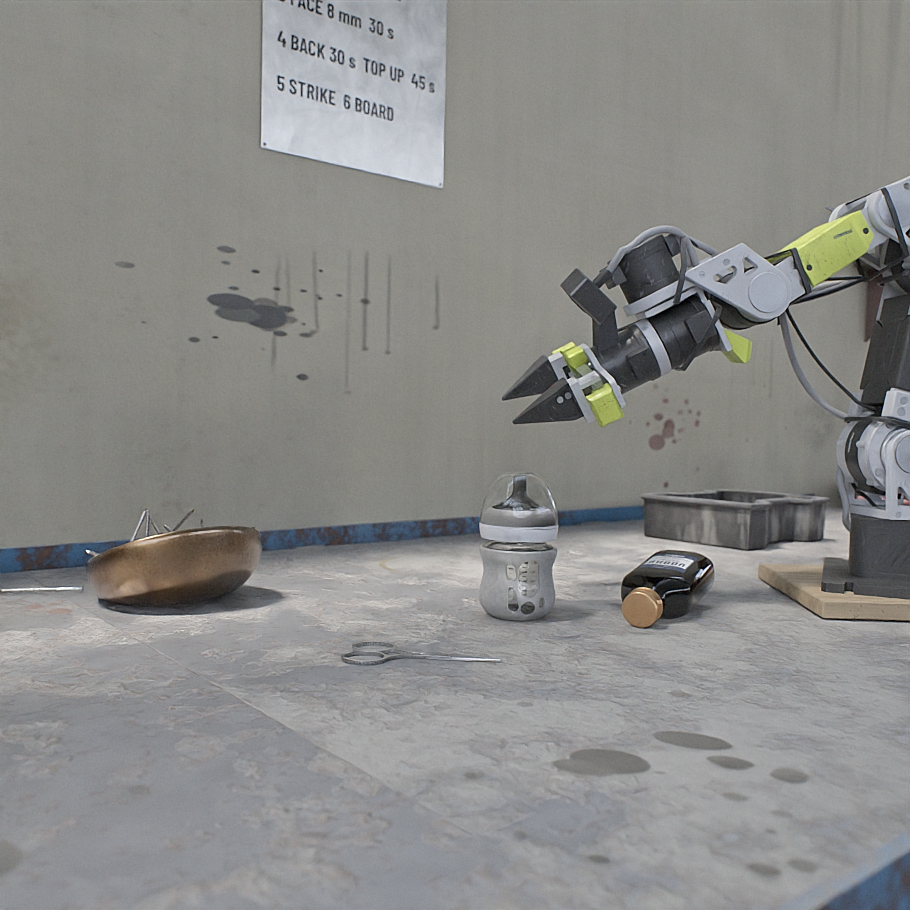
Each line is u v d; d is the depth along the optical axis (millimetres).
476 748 470
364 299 1275
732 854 360
